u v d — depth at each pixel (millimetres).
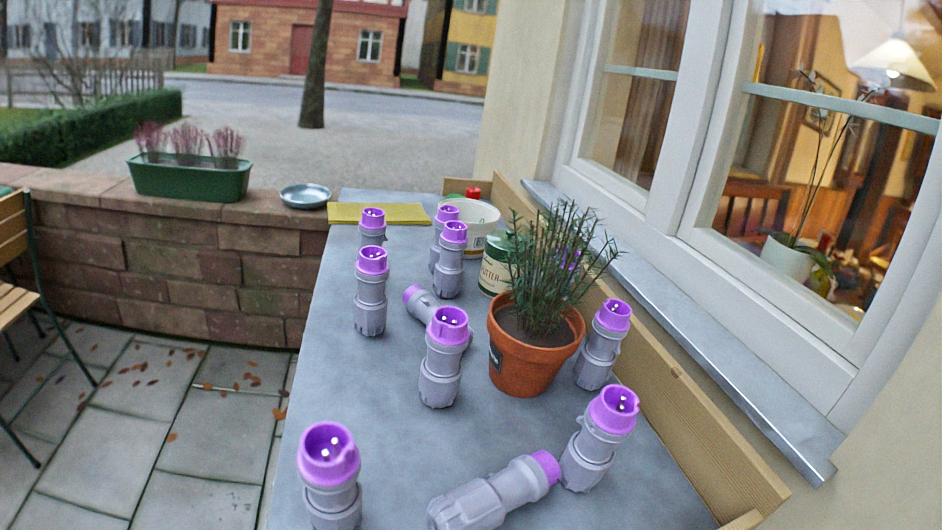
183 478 852
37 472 629
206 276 1363
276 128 5737
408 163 4821
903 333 262
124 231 1255
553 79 1202
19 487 553
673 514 326
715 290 590
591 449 345
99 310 1320
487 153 1860
